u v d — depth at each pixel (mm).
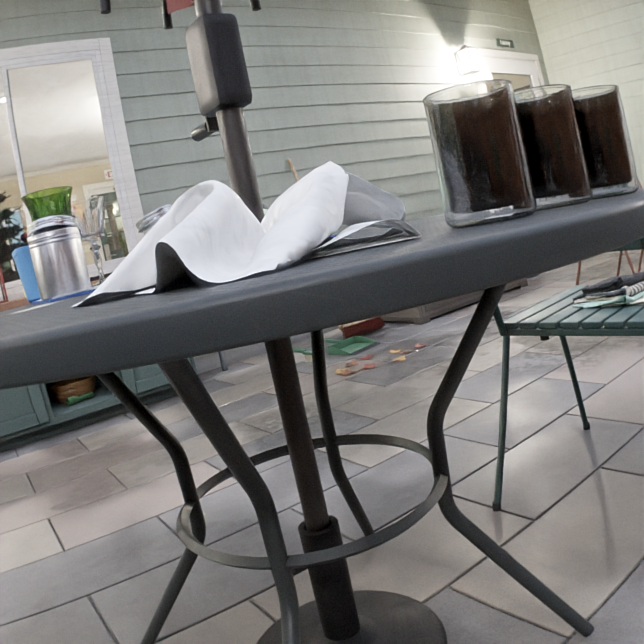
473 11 5159
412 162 4697
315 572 880
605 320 1144
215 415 563
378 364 3035
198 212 428
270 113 3977
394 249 389
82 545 1598
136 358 316
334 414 2383
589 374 2155
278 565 681
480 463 1646
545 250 354
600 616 885
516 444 1717
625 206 407
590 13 5122
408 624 936
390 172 4564
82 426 2964
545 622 922
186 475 913
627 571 982
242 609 1178
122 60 3396
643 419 1633
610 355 2314
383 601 1023
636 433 1563
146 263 481
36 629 1172
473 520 1348
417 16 4738
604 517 1198
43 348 322
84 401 3047
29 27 3062
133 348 316
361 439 1050
